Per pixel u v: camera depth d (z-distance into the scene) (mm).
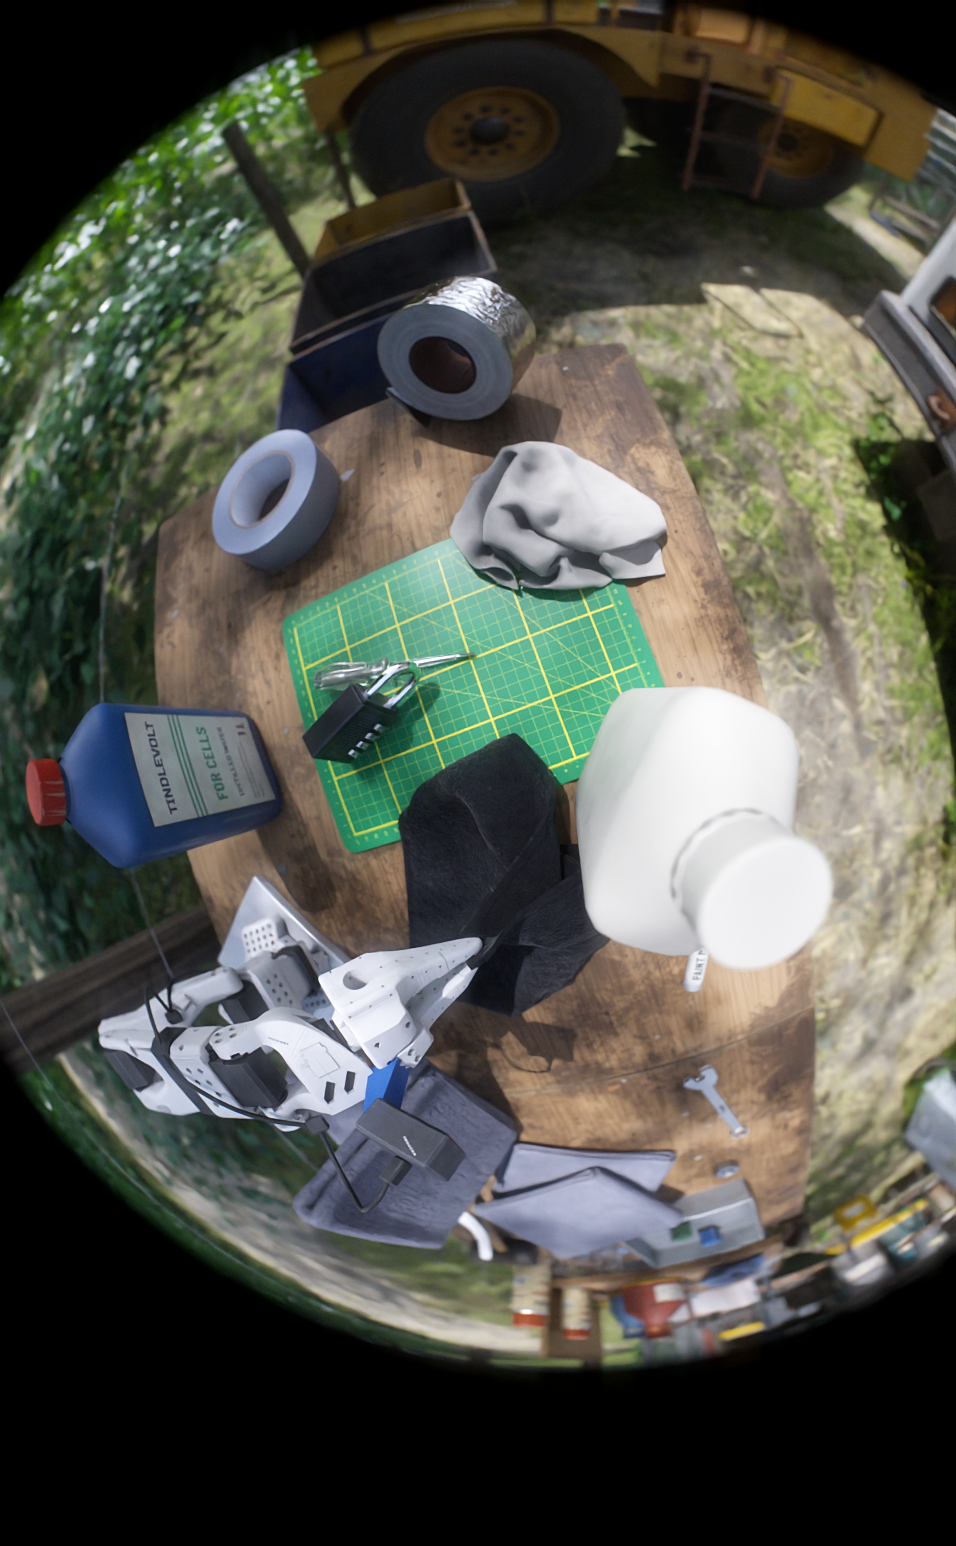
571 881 263
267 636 334
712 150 1012
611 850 144
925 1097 879
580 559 334
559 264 1355
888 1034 1053
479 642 330
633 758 167
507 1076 297
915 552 1230
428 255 824
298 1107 107
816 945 1108
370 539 341
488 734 324
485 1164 222
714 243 1397
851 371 1310
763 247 1408
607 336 1301
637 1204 222
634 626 331
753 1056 297
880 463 1263
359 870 316
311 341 668
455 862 314
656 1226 204
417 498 345
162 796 181
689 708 145
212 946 368
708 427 1262
